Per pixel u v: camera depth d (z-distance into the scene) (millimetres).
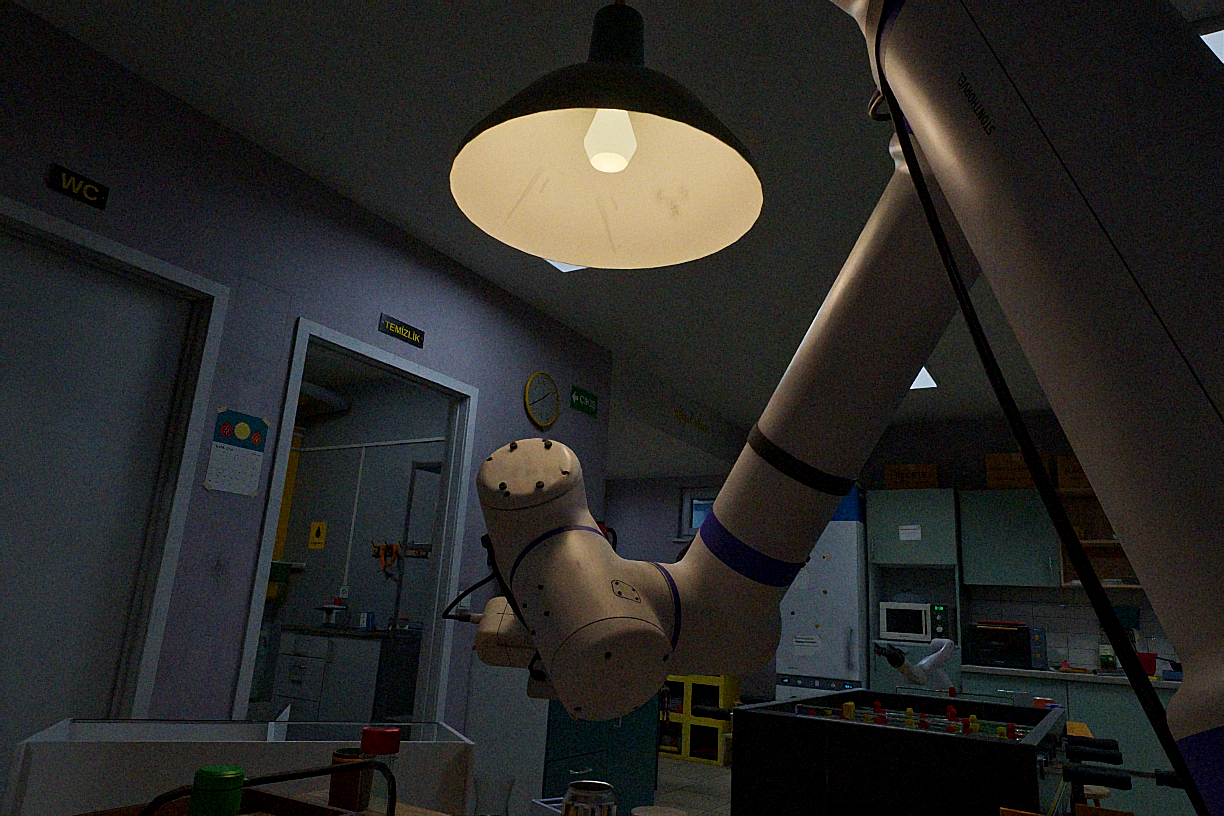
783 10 2181
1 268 2319
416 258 3665
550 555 691
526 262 3862
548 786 3407
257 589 2836
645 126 976
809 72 2417
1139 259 316
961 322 4261
